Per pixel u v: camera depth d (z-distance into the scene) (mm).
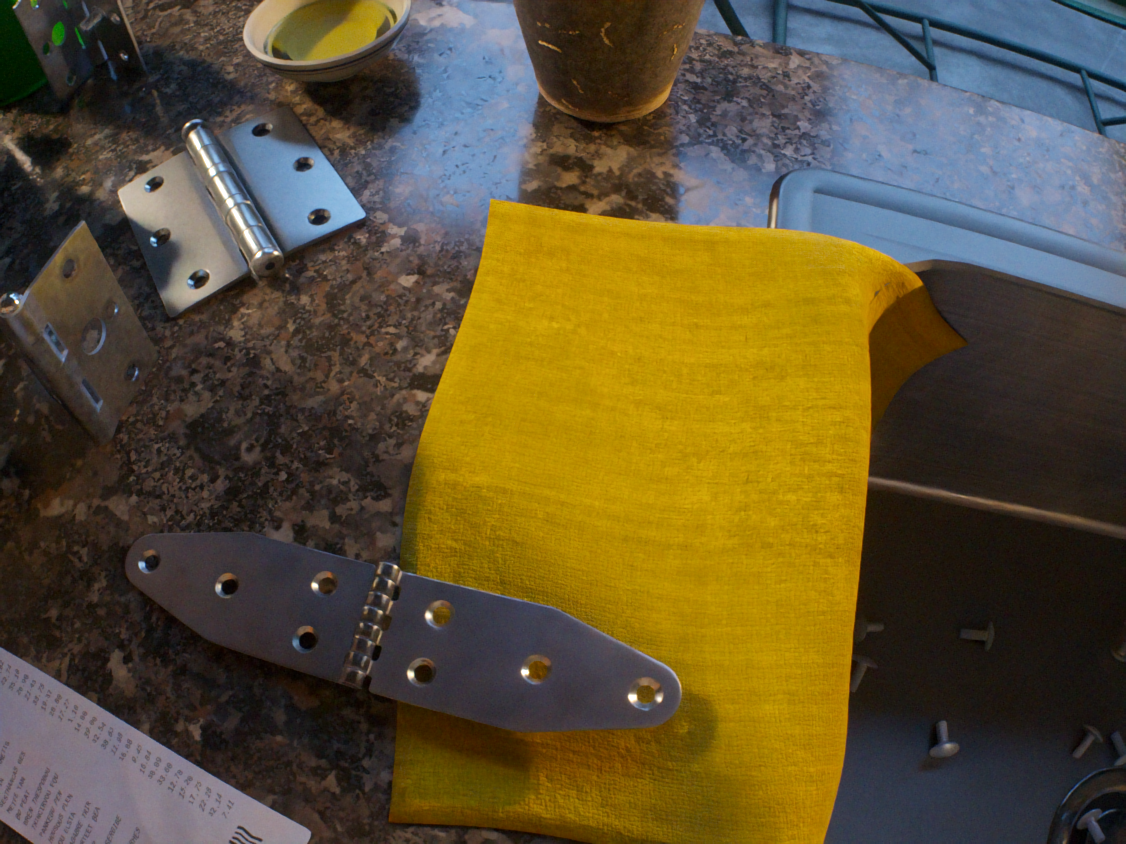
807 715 255
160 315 336
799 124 380
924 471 468
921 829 395
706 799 246
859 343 312
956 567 459
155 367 325
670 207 356
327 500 299
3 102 409
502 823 249
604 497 297
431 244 348
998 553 462
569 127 378
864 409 303
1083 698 420
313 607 274
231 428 312
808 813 242
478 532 292
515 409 312
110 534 293
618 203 357
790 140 375
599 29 315
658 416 310
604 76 342
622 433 307
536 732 262
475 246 347
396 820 249
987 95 1621
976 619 445
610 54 328
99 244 356
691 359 320
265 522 295
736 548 284
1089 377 370
